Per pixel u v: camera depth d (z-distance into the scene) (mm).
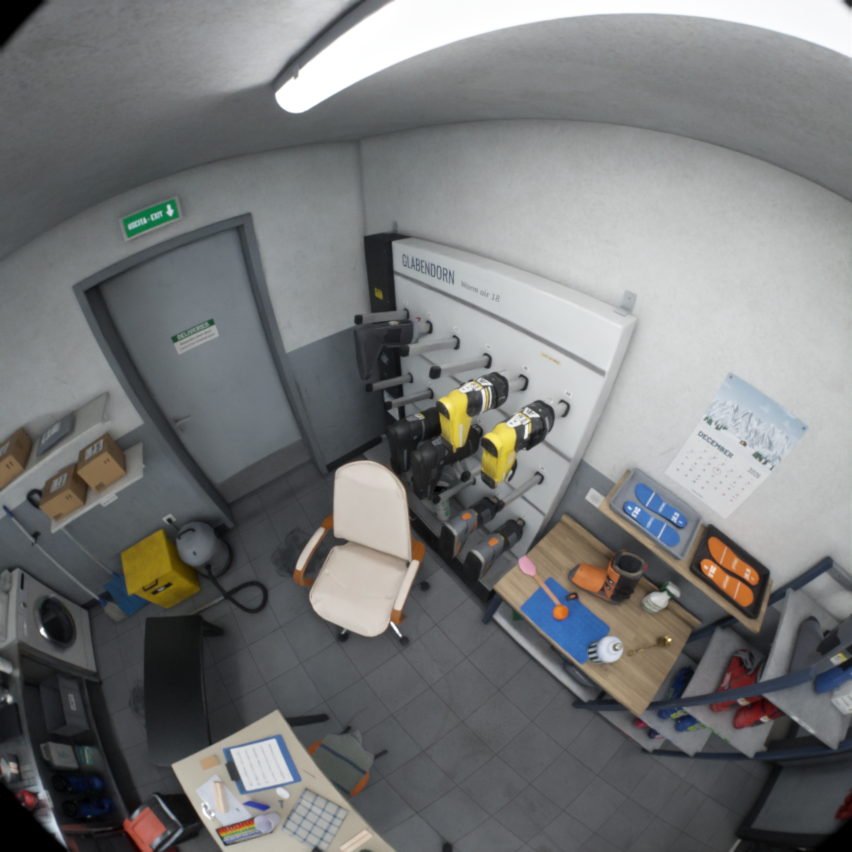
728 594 701
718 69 145
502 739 1304
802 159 240
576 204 848
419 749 1264
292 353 1987
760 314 570
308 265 1738
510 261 1166
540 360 1099
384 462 2446
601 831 731
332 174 1495
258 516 2419
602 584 1190
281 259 1605
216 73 214
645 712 985
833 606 491
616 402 1080
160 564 1572
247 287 1750
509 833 821
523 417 898
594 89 368
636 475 1107
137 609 1606
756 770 666
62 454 1084
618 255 833
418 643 1780
